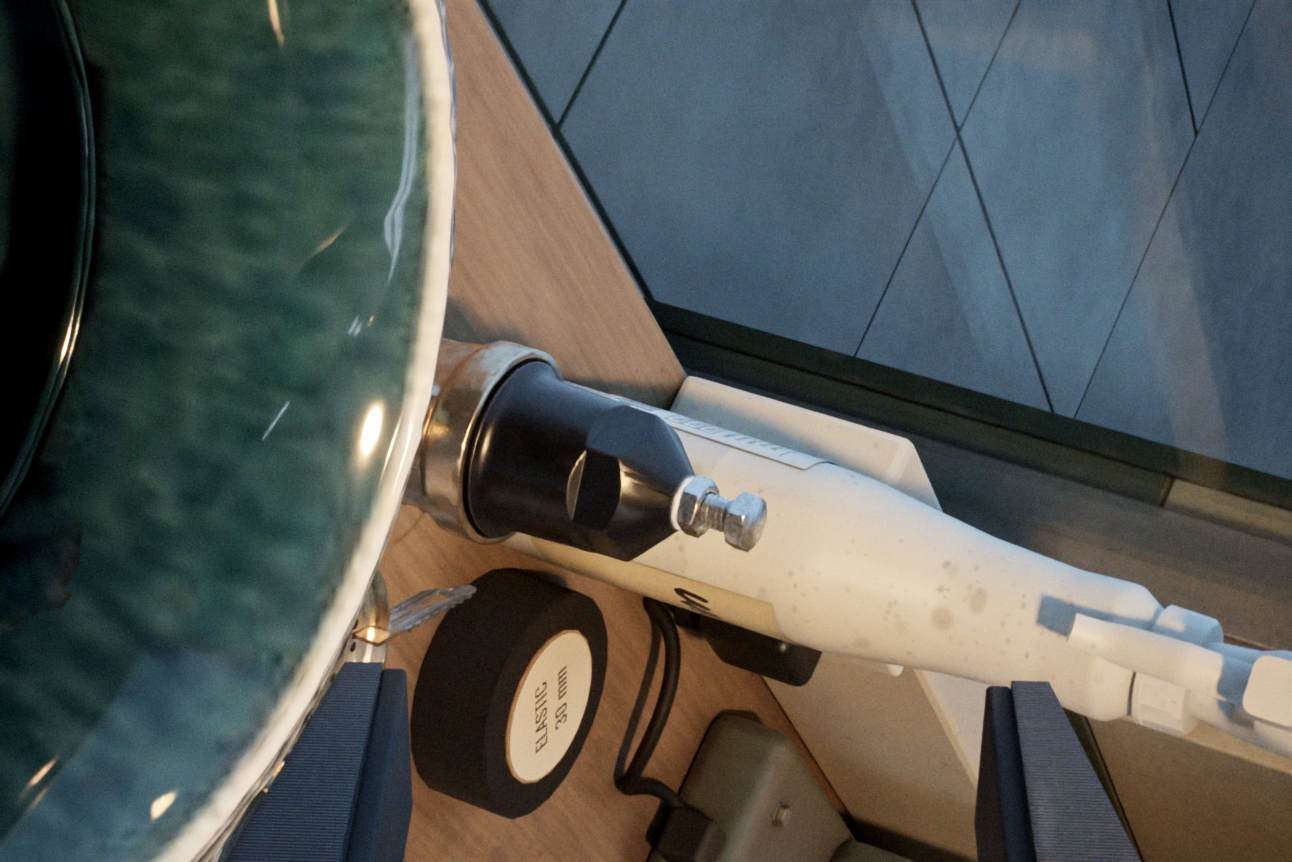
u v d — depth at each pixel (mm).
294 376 538
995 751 219
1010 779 216
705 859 1098
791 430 1011
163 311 543
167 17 514
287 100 520
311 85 518
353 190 529
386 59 515
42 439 550
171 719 522
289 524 538
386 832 216
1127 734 1260
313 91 518
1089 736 1290
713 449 893
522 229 903
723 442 897
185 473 540
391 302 537
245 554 536
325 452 539
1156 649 820
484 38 852
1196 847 1368
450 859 977
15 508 547
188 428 541
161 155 534
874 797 1268
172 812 514
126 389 546
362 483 541
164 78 525
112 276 547
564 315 944
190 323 541
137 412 544
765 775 1124
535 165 900
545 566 981
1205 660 814
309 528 538
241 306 538
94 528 540
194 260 539
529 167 897
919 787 1219
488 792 922
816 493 874
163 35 518
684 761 1136
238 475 539
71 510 542
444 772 927
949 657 876
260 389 539
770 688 1185
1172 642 820
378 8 508
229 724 526
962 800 1207
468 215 871
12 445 594
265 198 531
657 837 1132
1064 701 865
